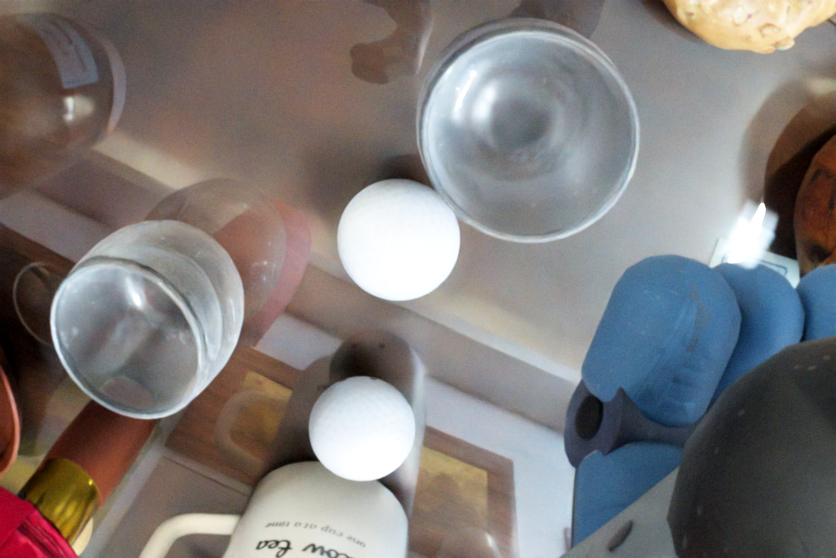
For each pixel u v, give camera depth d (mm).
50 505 217
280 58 253
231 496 336
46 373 319
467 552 336
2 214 288
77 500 229
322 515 266
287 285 288
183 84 259
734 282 72
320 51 251
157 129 267
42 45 256
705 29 202
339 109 259
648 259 70
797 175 251
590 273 275
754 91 240
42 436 336
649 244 268
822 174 218
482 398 300
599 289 277
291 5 245
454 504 324
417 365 297
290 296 290
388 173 267
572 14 238
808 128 243
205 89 259
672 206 261
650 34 237
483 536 331
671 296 64
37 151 275
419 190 228
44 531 192
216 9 247
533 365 292
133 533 356
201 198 277
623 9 235
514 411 302
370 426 251
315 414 261
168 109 264
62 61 259
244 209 277
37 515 194
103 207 282
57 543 193
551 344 288
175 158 271
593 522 63
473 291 282
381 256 221
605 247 270
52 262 294
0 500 181
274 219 277
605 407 68
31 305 305
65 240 290
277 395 309
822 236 218
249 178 272
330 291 287
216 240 283
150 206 280
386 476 321
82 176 277
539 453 309
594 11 236
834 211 210
